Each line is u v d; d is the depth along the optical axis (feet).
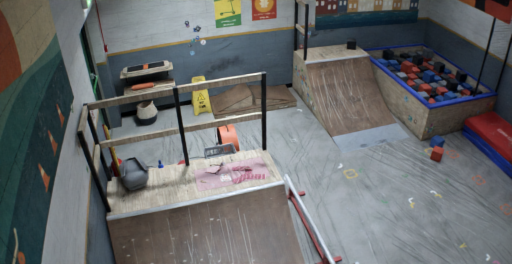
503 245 11.711
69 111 9.067
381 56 22.230
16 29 5.834
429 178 15.075
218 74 20.097
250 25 18.968
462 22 18.824
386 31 21.525
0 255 3.985
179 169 12.665
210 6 17.765
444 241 12.245
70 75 9.696
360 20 20.556
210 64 19.615
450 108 16.589
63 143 8.072
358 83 19.532
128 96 10.699
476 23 17.758
